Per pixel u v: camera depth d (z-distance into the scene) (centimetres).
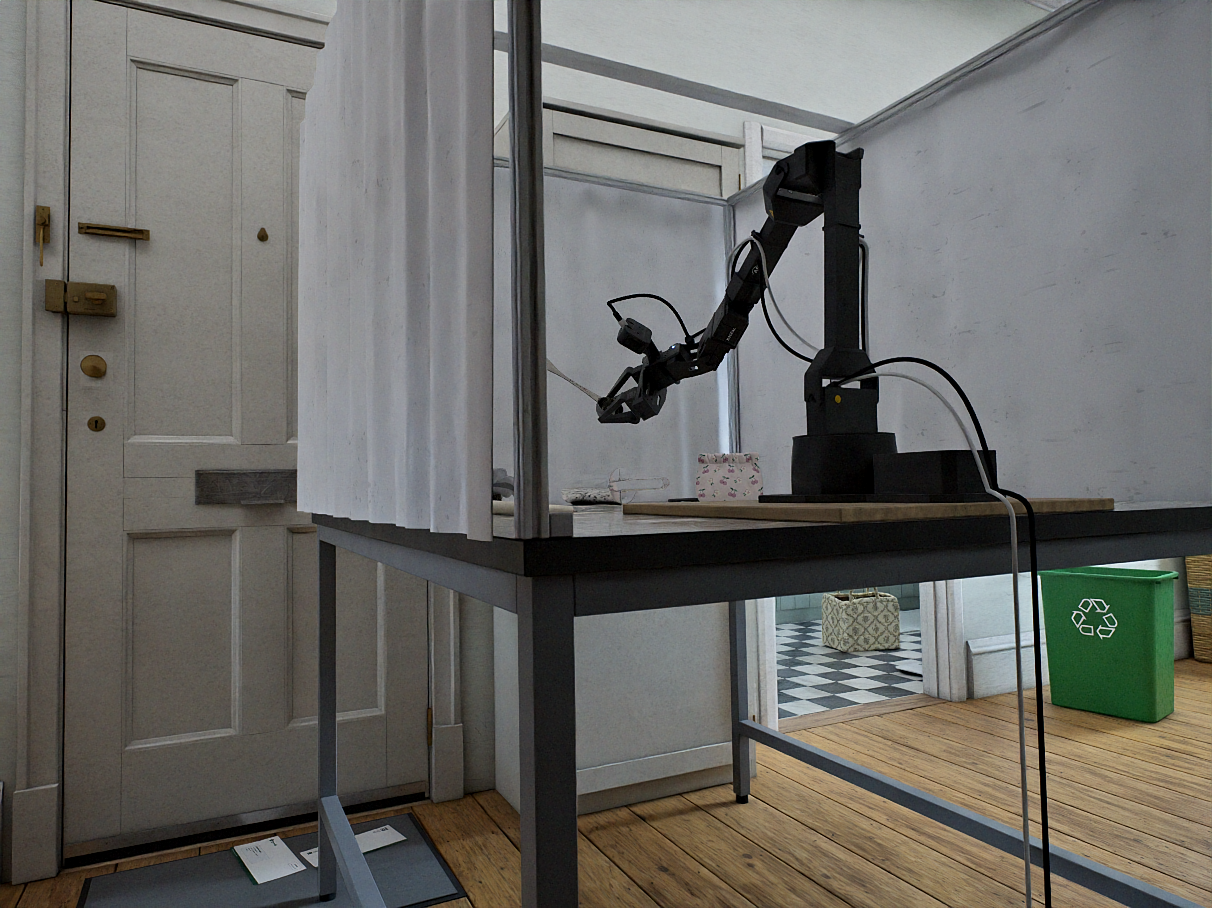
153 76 192.5
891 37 302.7
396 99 84.7
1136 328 124.1
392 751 208.7
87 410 182.2
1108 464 127.7
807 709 292.4
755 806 204.9
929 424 160.7
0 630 173.2
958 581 301.7
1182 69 119.1
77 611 179.6
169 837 184.9
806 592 67.9
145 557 187.0
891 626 395.9
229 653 193.9
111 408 184.3
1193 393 117.4
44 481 177.0
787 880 166.2
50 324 179.0
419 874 170.5
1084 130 131.5
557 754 56.8
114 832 180.7
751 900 158.5
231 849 183.4
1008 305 145.2
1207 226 115.6
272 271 201.2
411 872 171.4
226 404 196.2
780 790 215.3
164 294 191.3
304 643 201.5
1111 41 127.5
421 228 76.6
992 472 79.5
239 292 197.6
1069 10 130.7
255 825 193.2
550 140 204.1
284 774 196.9
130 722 183.8
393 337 89.5
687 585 62.5
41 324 178.1
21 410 175.1
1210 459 115.0
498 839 188.3
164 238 191.9
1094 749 243.3
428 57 72.2
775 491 204.1
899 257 166.2
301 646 201.2
